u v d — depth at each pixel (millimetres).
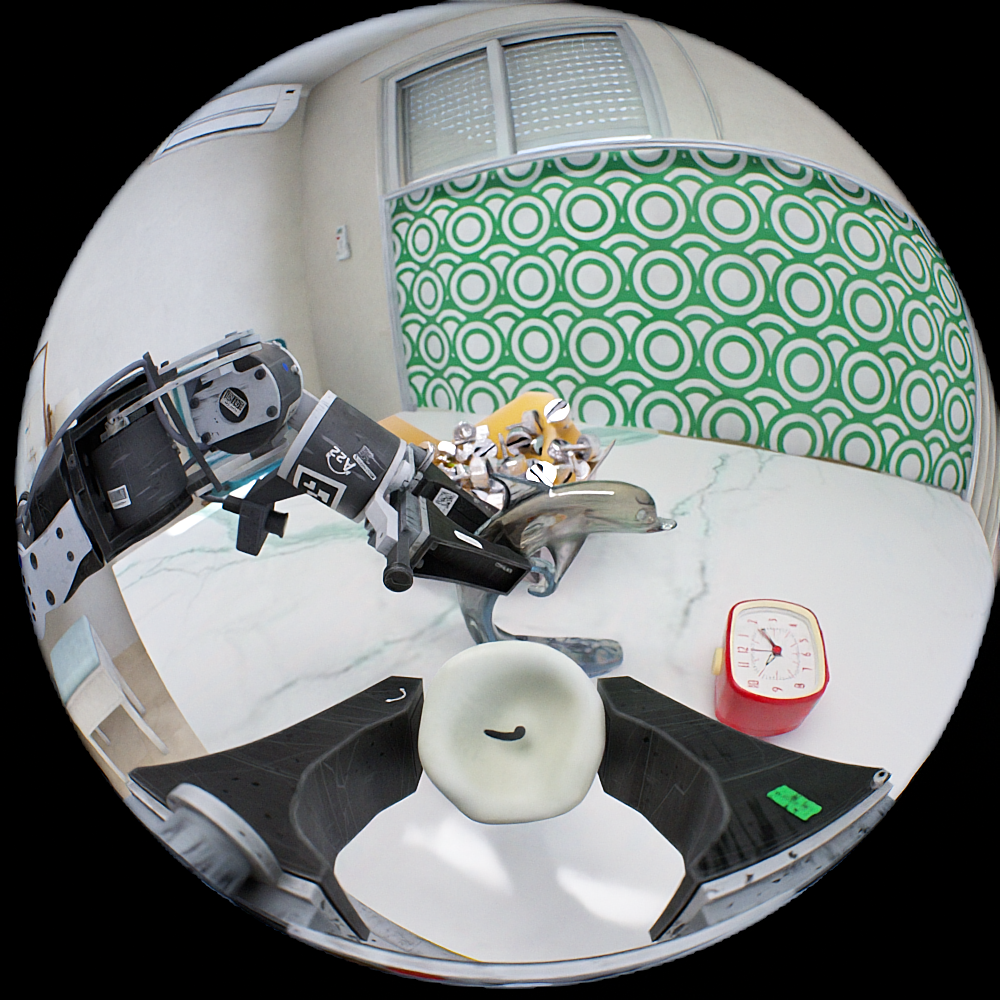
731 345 669
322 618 393
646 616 367
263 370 184
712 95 623
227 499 233
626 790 82
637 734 81
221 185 1124
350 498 222
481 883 166
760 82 458
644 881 154
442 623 383
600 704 92
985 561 257
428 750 81
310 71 923
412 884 162
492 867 177
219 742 244
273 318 1632
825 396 602
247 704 287
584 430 831
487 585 261
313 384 1914
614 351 781
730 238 576
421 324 997
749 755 60
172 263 1098
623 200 639
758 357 644
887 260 397
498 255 814
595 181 639
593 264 720
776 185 465
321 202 1470
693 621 352
